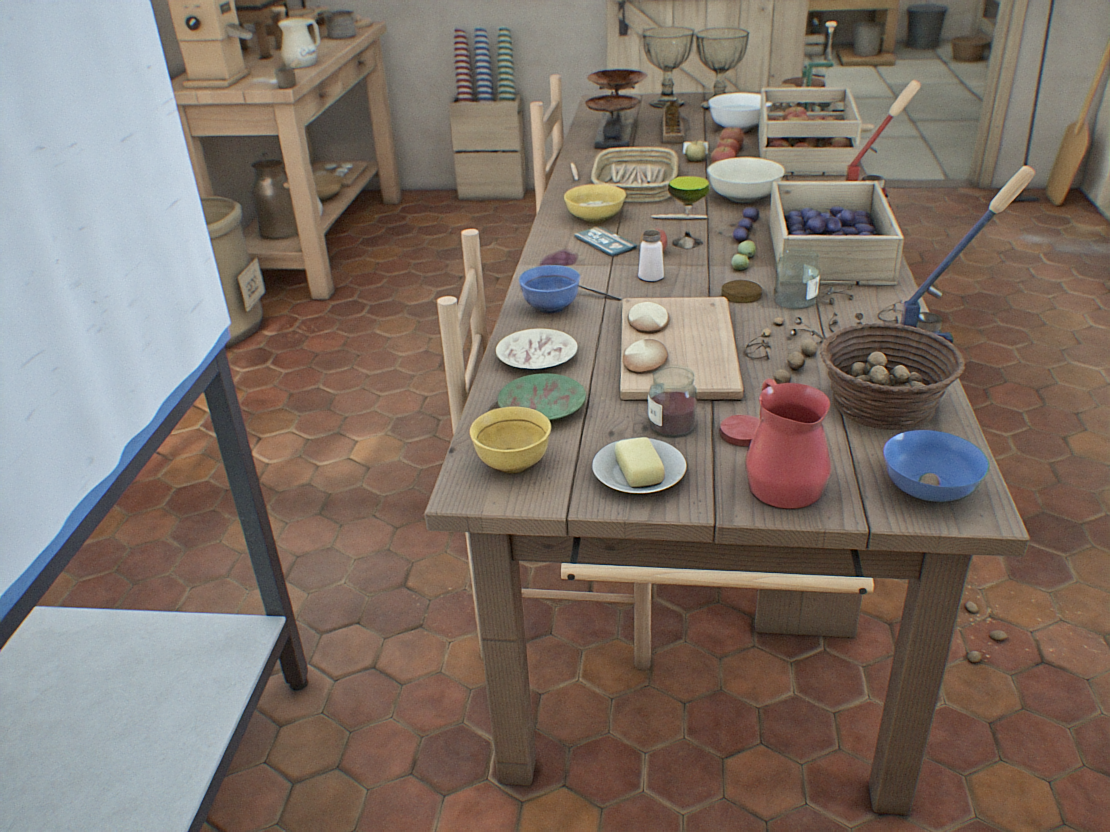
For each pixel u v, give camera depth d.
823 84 3.318
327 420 3.177
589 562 1.636
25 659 2.007
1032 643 2.225
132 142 1.419
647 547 1.603
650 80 4.478
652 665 2.222
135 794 1.716
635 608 2.122
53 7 1.238
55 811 1.694
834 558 1.567
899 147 5.273
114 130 1.378
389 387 3.341
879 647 2.235
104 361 1.371
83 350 1.308
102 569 2.596
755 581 1.435
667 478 1.539
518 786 1.964
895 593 2.381
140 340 1.458
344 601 2.447
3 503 1.158
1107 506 2.625
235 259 3.532
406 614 2.398
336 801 1.955
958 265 3.964
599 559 1.630
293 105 3.552
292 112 3.557
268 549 1.986
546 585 2.462
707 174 2.780
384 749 2.057
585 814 1.904
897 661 1.705
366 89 4.806
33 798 1.718
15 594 1.192
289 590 2.492
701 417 1.702
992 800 1.888
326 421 3.172
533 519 1.489
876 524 1.436
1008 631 2.259
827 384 1.777
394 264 4.237
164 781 1.736
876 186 2.322
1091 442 2.878
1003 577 2.414
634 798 1.928
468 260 2.078
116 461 1.385
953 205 4.521
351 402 3.269
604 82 3.223
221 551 2.635
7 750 1.811
